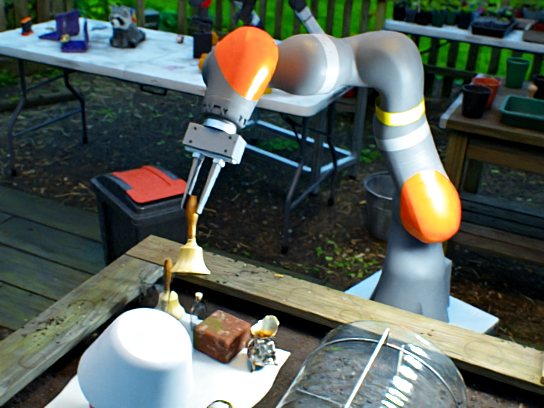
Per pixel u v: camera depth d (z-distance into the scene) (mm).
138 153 4268
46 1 5447
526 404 1590
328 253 3299
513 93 2999
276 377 1626
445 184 1778
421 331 1700
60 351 1567
